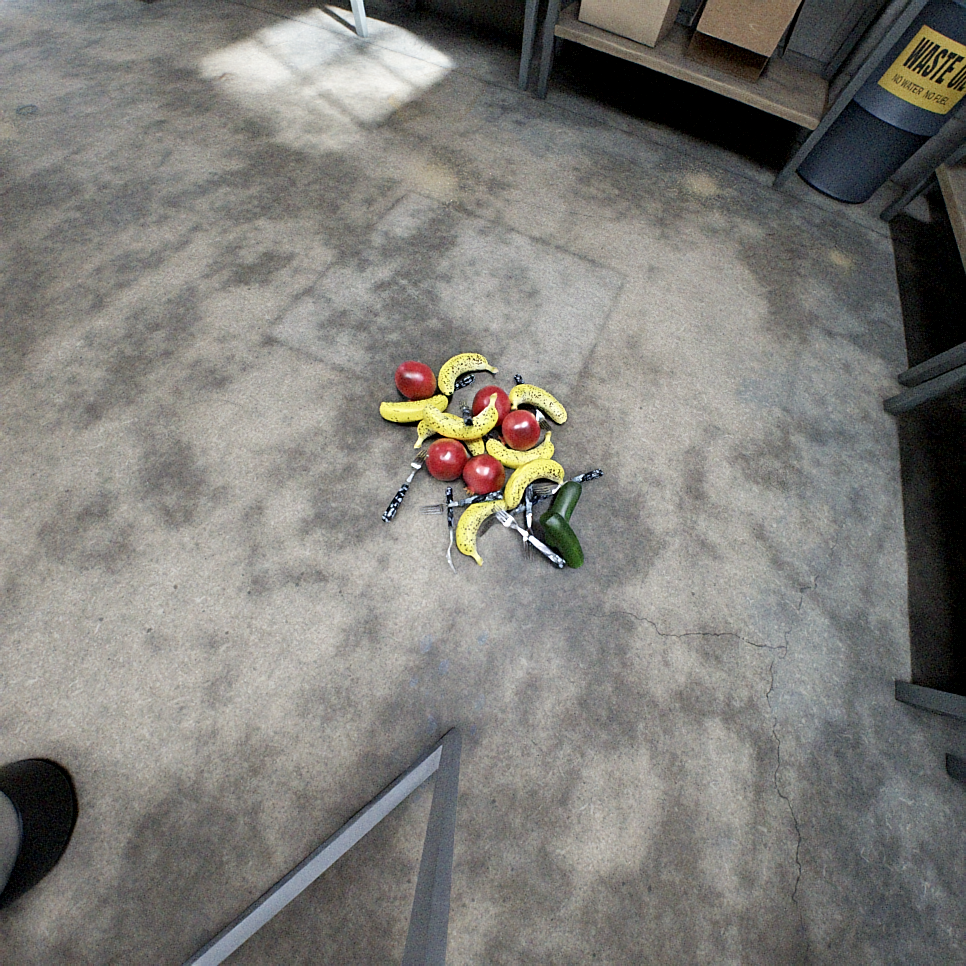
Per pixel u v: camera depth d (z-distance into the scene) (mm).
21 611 445
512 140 1026
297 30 1169
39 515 492
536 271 812
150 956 342
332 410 613
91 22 1065
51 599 455
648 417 687
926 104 873
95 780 392
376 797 413
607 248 876
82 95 897
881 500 679
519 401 584
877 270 996
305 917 371
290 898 357
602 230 903
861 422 753
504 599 527
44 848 339
